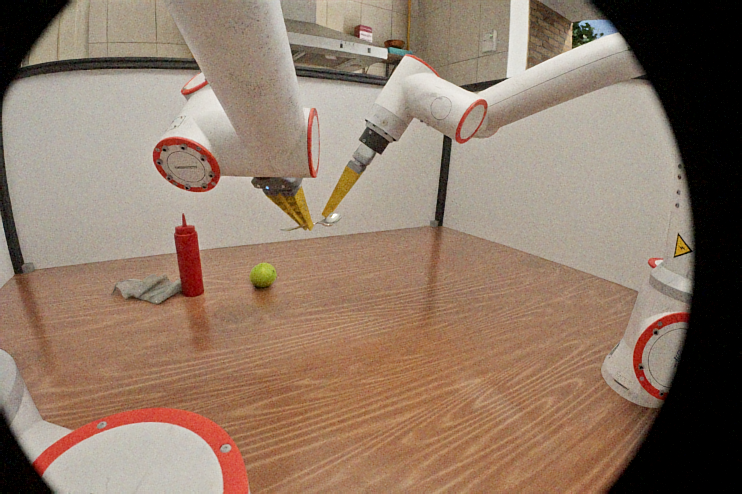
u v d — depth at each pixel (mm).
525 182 1137
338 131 1237
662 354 299
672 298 292
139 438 152
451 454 372
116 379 486
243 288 838
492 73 1719
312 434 405
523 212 1162
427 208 1538
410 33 2169
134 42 1492
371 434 405
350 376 515
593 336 613
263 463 361
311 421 426
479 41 1749
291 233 1283
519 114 522
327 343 604
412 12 2125
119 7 1398
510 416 426
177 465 139
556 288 852
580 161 941
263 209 1207
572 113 936
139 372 507
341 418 431
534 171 1097
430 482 337
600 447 355
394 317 701
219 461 143
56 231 936
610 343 584
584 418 409
